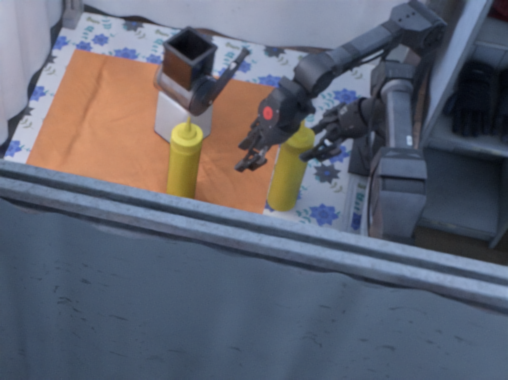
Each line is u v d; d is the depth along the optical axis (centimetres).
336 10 206.8
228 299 86.0
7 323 106.6
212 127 203.7
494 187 284.6
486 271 78.2
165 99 191.8
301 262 80.7
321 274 78.5
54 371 112.8
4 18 181.8
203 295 87.3
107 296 91.1
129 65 215.0
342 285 79.6
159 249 82.0
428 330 81.7
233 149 200.0
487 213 279.0
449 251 280.6
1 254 92.7
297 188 183.8
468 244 282.0
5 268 95.2
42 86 211.7
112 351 102.1
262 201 191.9
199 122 194.9
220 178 195.6
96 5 225.8
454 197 282.7
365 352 88.8
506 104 248.3
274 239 80.4
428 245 282.0
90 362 107.3
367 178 195.0
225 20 216.8
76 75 213.4
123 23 223.2
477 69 254.6
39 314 99.4
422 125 252.3
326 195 192.7
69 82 212.2
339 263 79.1
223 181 195.1
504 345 79.3
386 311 81.0
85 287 92.2
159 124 199.6
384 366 90.6
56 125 204.8
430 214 279.2
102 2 223.7
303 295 81.4
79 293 94.0
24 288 96.5
